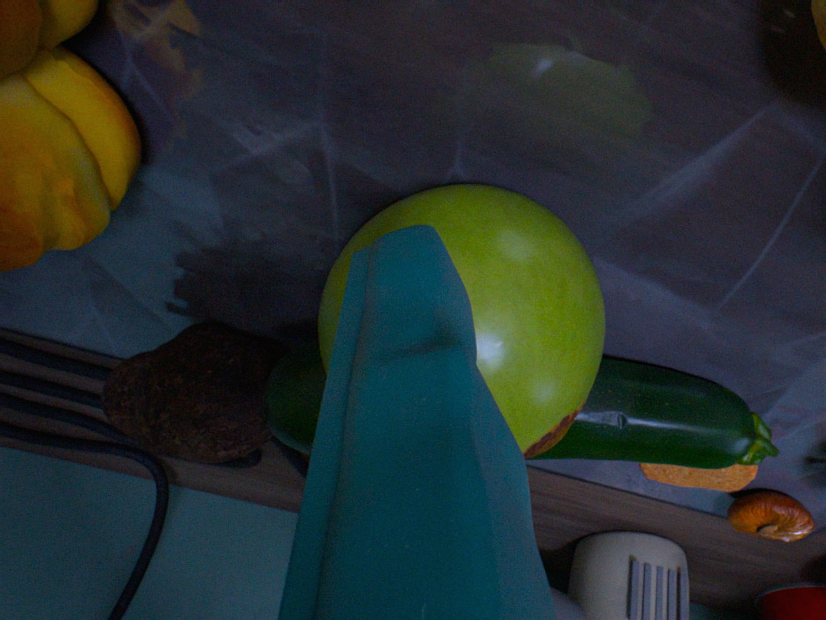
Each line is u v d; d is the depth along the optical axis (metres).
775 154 0.188
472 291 0.151
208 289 0.252
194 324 0.259
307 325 0.264
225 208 0.219
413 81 0.179
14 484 0.364
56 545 0.356
